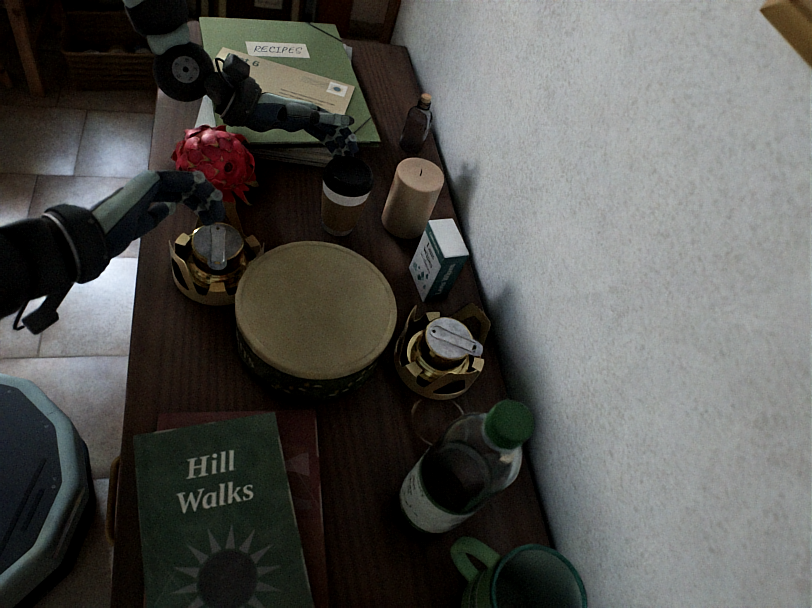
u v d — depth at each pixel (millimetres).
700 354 450
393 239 827
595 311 582
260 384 652
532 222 701
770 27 384
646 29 503
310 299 644
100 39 2098
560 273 643
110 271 1640
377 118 973
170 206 560
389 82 1041
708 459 441
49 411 1151
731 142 419
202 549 499
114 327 1548
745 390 409
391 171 907
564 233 635
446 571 587
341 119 741
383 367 705
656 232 497
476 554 518
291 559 513
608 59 556
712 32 432
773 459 386
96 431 1384
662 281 490
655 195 497
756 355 400
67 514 1069
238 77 622
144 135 1968
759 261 397
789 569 372
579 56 602
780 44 377
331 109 888
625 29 530
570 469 624
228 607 478
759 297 398
